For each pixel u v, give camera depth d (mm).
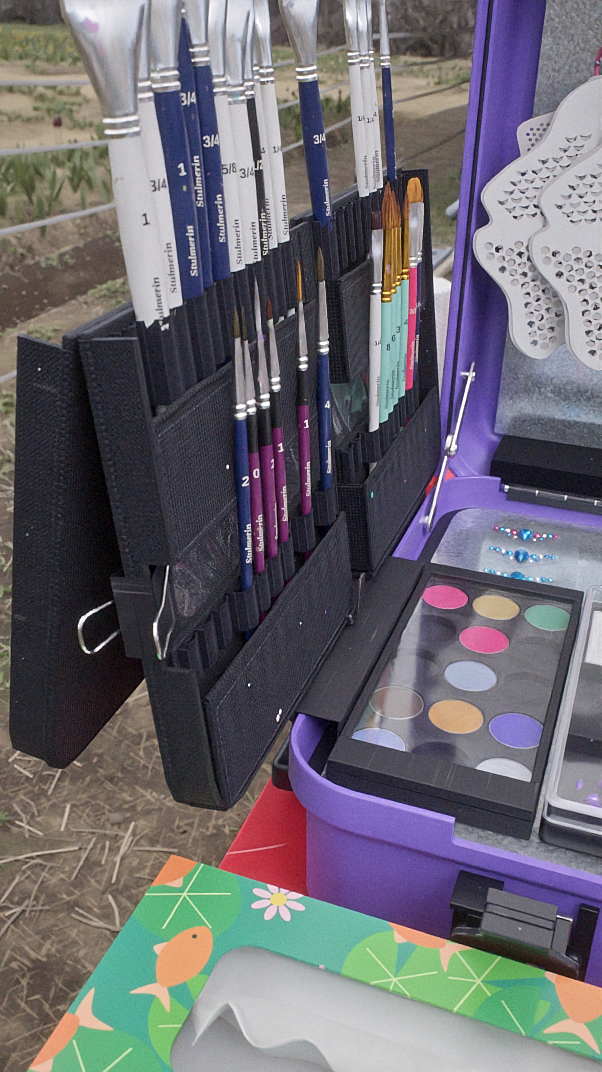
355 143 541
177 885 400
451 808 432
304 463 460
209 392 370
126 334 330
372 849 438
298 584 454
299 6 440
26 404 336
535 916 351
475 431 738
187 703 368
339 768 443
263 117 415
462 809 430
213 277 389
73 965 1348
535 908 353
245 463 388
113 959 369
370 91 544
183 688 366
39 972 1338
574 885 399
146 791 1642
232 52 379
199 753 377
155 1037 342
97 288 4323
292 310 464
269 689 426
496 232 633
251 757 412
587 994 361
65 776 1668
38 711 397
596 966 425
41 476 346
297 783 440
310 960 371
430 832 412
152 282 332
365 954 374
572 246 629
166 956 371
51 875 1483
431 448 669
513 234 634
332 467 538
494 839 426
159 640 359
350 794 419
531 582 580
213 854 1526
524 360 707
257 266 412
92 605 398
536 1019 352
